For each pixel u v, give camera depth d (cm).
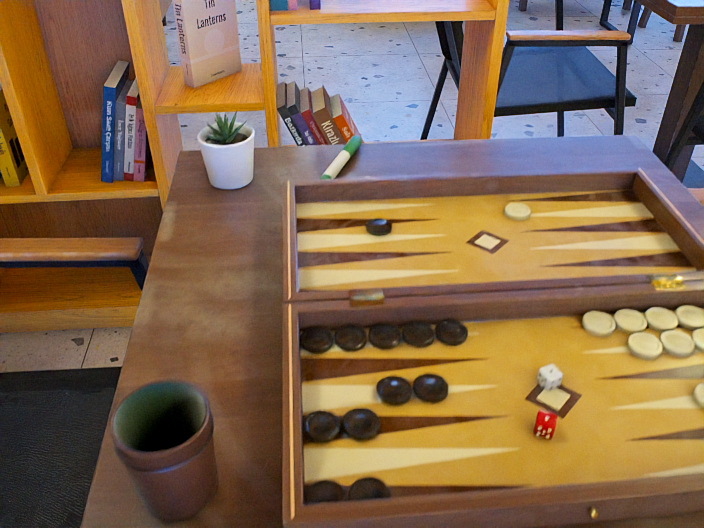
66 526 79.4
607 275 69.1
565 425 53.3
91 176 152.8
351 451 51.3
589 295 62.7
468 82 154.4
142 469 42.6
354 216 78.2
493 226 76.5
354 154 92.3
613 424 53.3
